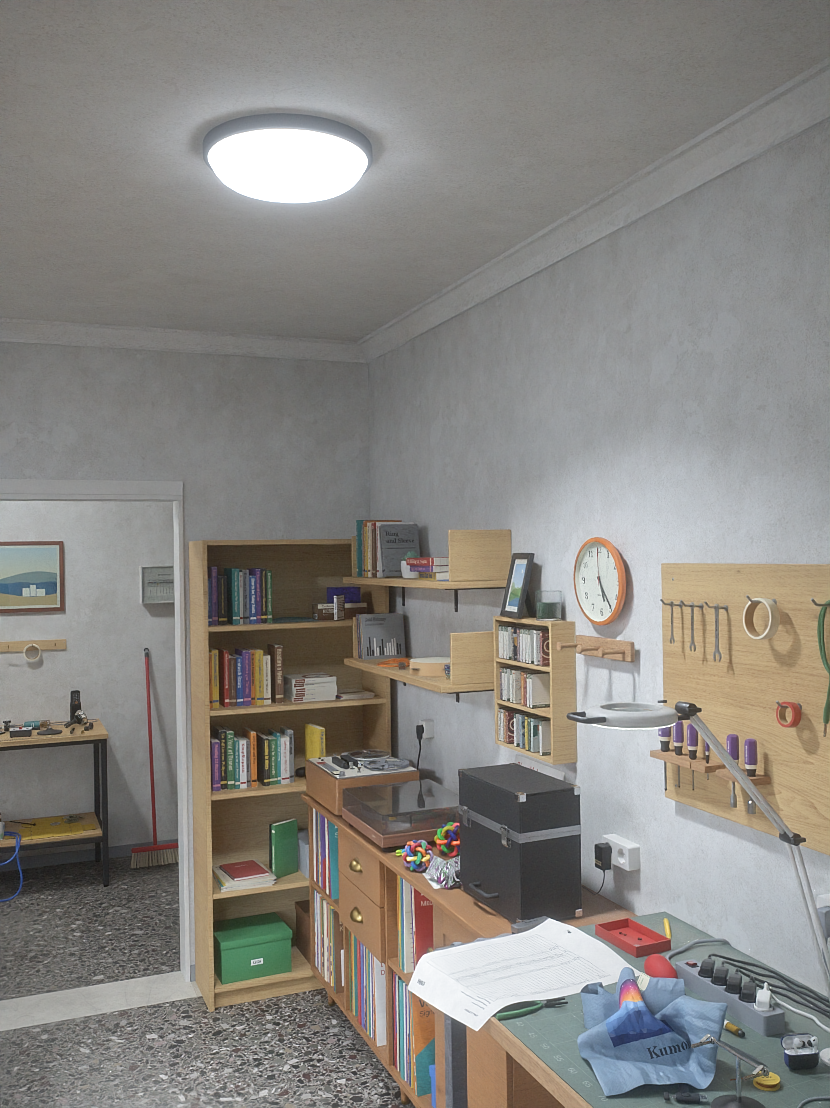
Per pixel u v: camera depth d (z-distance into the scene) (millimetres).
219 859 4405
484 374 3589
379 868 3352
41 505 6060
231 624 4216
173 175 2561
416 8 1791
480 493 3631
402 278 3560
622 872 2829
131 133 2301
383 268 3431
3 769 5966
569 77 2062
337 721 4615
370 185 2654
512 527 3409
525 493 3322
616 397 2827
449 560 3329
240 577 4215
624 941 2359
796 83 2070
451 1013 2121
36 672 6041
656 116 2254
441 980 2232
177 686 4449
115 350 4281
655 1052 1839
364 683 4633
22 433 4138
